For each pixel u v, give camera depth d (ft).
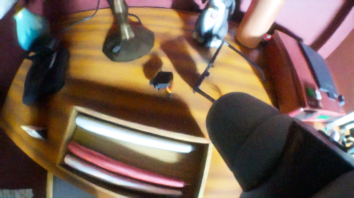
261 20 0.722
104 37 0.985
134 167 0.571
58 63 0.761
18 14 0.390
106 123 0.635
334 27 0.567
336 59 0.709
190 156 0.637
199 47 0.961
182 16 1.134
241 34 0.951
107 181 0.516
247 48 1.007
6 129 0.575
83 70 0.843
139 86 0.805
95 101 0.752
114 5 0.603
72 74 0.827
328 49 0.891
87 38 0.987
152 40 0.929
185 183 0.560
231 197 0.560
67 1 1.081
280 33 0.748
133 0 1.180
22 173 1.339
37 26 0.601
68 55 0.871
